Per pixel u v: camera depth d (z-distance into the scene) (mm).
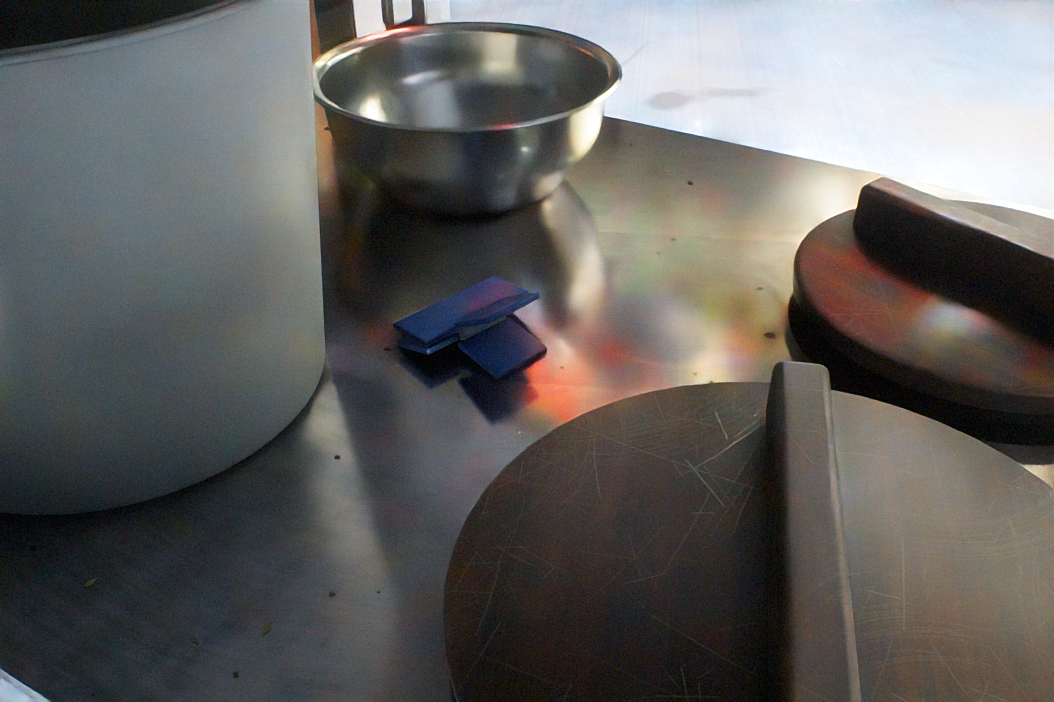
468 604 301
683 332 457
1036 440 394
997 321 428
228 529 355
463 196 525
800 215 551
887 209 470
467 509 363
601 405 413
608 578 310
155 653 311
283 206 350
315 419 405
